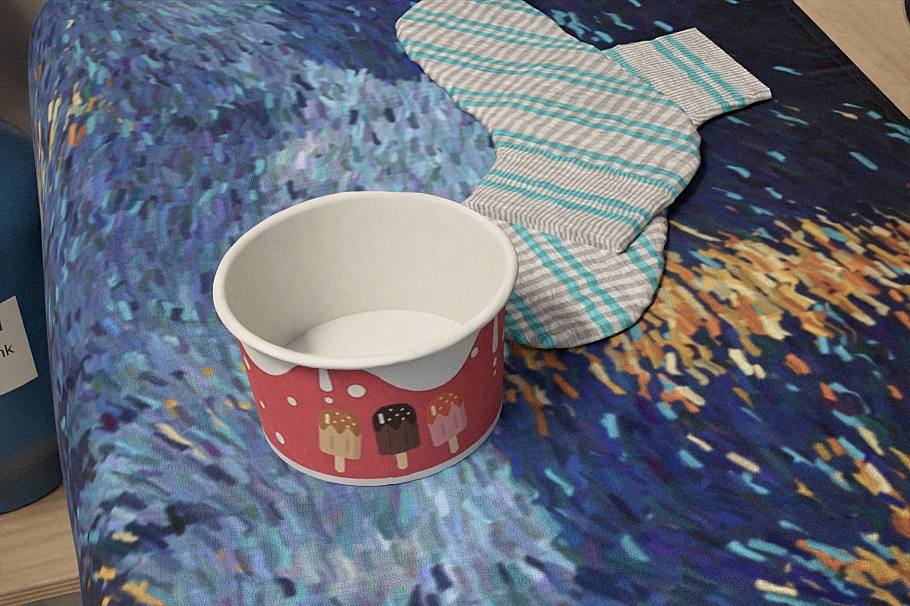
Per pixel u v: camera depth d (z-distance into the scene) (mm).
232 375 526
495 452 489
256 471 488
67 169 645
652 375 514
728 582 440
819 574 440
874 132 623
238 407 513
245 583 448
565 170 599
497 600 441
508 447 491
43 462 1222
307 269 519
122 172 628
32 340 1137
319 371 452
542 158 607
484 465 485
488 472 482
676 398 504
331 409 461
